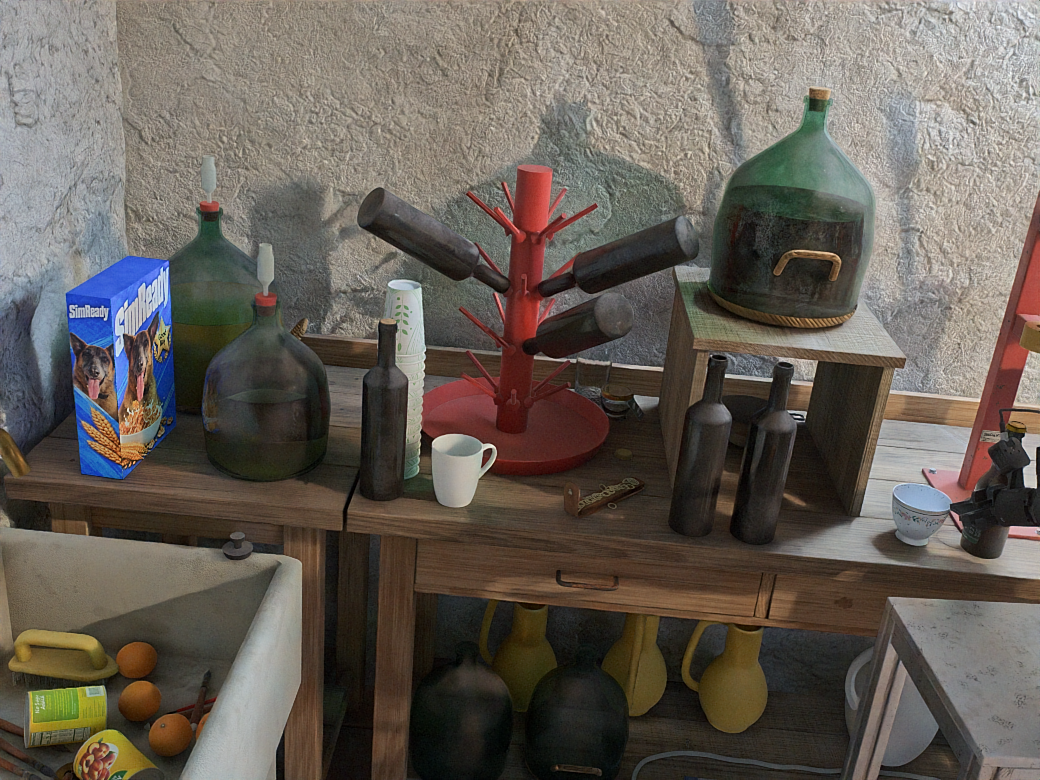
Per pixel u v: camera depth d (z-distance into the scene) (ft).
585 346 5.657
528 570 5.874
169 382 6.171
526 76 6.663
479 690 7.423
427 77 6.718
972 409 7.277
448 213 7.054
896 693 5.254
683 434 5.533
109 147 6.747
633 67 6.637
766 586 5.855
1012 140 6.677
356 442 6.357
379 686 6.236
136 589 5.524
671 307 7.225
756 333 5.763
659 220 7.012
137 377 5.742
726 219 5.888
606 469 6.311
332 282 7.270
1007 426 5.518
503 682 7.103
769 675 8.387
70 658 5.440
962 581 5.616
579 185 6.942
